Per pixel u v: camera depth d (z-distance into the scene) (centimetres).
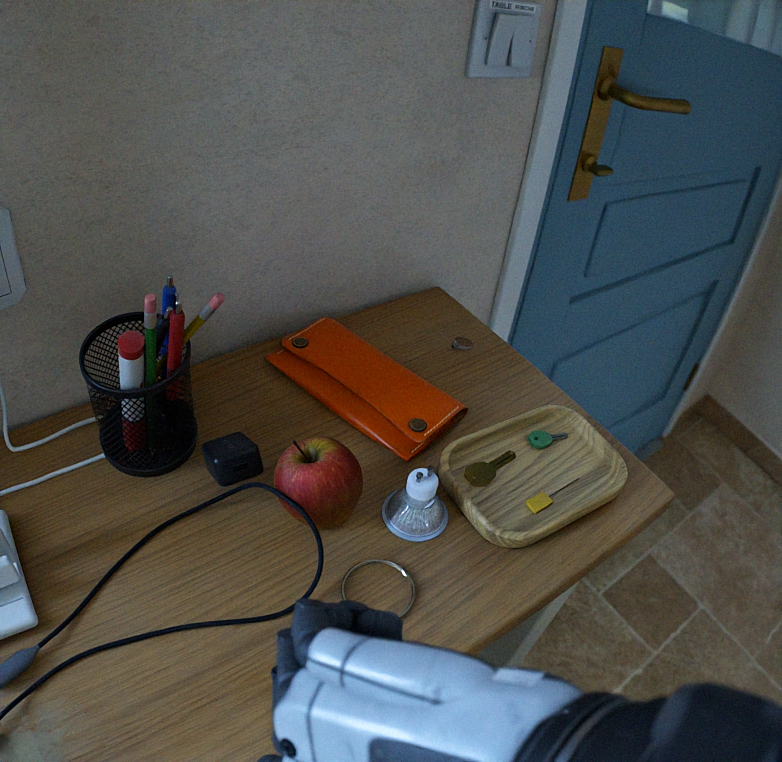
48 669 32.9
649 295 106.9
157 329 39.8
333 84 46.6
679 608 129.9
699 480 161.3
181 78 39.1
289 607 38.7
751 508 154.6
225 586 39.8
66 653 34.1
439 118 55.0
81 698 32.0
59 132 36.2
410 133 54.4
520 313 84.5
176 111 40.6
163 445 43.9
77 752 29.2
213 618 37.9
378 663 17.9
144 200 43.8
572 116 65.0
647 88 69.2
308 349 55.5
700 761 10.7
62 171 38.2
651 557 141.0
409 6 45.0
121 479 45.3
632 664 118.9
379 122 51.7
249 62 41.3
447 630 38.9
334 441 42.7
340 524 44.6
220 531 43.0
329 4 41.3
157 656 35.2
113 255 45.1
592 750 12.8
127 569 39.6
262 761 23.8
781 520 151.4
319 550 39.8
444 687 16.8
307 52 43.3
